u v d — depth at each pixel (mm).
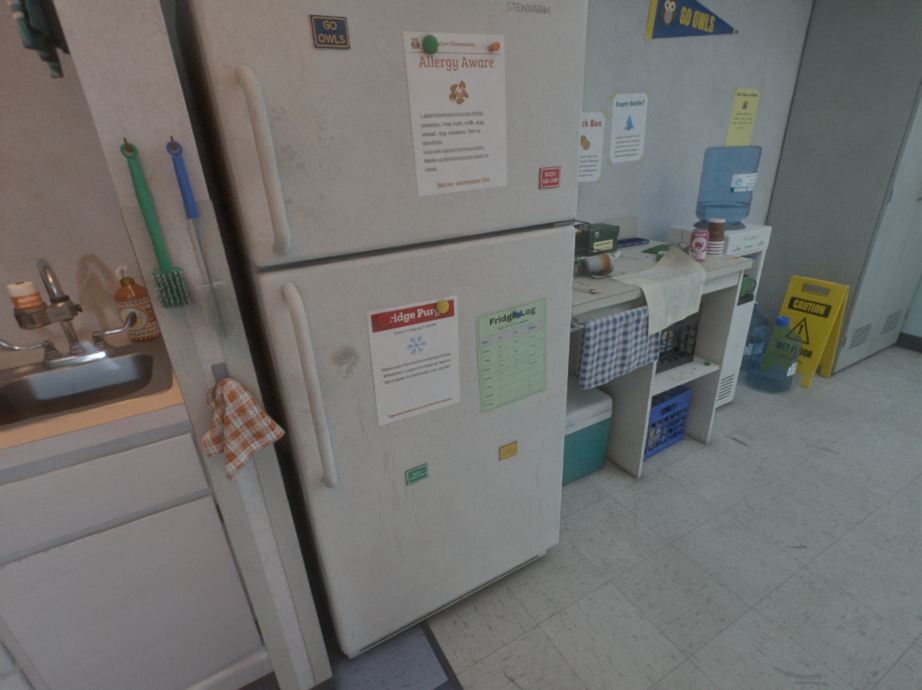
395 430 1117
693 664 1340
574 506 1927
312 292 908
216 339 799
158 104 681
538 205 1100
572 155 1099
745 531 1770
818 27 2460
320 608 1554
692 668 1330
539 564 1675
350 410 1038
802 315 2691
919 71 2175
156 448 1001
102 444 964
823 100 2516
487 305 1125
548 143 1056
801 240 2768
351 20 786
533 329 1224
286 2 735
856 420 2390
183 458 1036
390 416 1095
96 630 1070
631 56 2013
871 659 1331
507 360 1215
